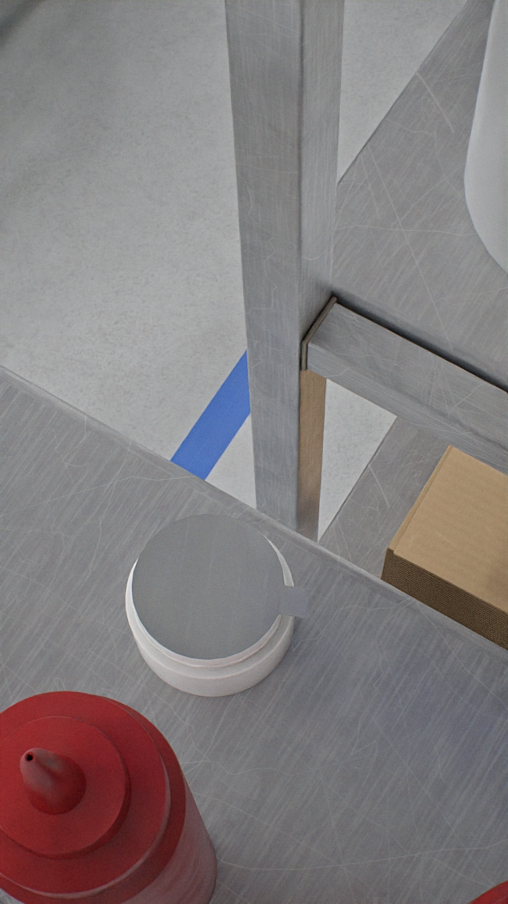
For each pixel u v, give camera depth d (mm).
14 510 521
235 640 456
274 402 699
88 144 1494
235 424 1354
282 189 519
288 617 471
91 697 320
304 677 491
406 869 463
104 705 319
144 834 306
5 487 524
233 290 1414
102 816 299
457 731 481
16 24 1569
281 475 782
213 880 448
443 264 636
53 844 297
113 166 1481
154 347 1391
